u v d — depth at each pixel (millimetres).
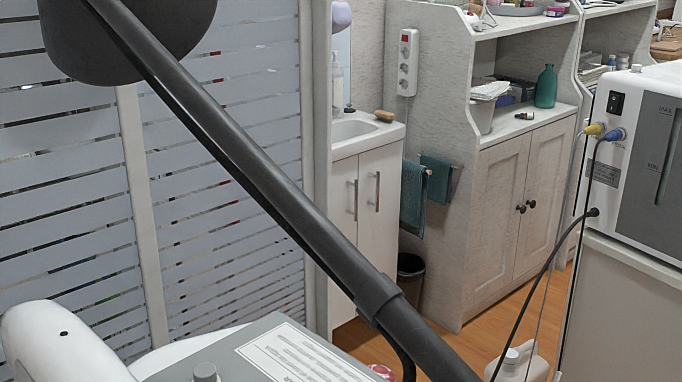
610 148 1337
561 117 2347
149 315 897
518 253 2444
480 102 2015
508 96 2416
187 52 587
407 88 2084
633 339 1380
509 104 2422
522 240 2434
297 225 281
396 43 2118
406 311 252
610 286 1401
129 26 356
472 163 2021
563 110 2370
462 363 241
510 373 1748
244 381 529
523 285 2607
